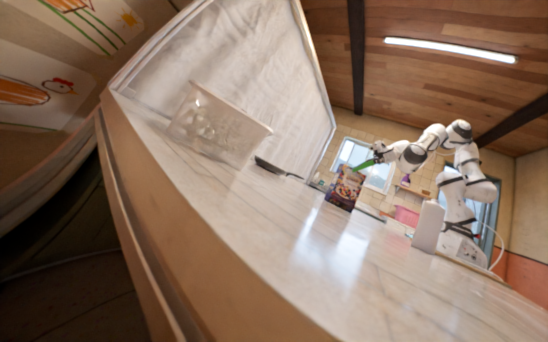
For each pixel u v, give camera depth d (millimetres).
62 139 336
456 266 380
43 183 267
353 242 176
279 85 1011
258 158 726
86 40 322
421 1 1068
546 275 1174
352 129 2895
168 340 58
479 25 992
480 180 599
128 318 428
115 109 202
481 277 357
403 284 106
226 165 262
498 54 1062
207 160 214
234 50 645
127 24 376
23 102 286
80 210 439
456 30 1114
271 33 799
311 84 1345
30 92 288
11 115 282
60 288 421
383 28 1425
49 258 445
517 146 1747
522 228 1494
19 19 265
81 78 334
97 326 390
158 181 93
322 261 91
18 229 458
